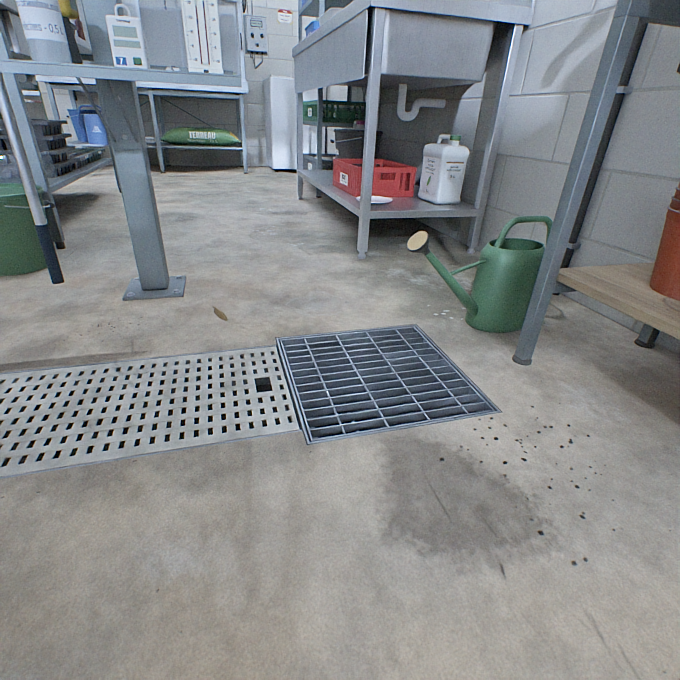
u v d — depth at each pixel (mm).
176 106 4138
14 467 666
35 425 755
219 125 4390
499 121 1607
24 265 1412
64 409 798
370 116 1468
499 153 1692
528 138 1530
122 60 829
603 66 727
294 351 1032
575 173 805
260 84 4314
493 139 1635
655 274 824
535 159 1506
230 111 4356
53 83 3392
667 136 1063
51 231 1644
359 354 1055
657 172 1096
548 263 895
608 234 1252
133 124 1088
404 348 1087
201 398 846
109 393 848
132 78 803
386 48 1409
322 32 1842
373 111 1463
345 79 1620
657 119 1083
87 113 3742
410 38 1411
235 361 977
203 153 4475
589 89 1266
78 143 3659
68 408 801
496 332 1165
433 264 1016
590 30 1244
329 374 947
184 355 994
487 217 1809
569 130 1351
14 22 1433
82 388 860
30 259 1419
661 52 1057
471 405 865
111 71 790
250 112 4411
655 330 1096
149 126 4224
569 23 1312
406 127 2472
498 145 1693
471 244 1842
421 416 839
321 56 1917
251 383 900
